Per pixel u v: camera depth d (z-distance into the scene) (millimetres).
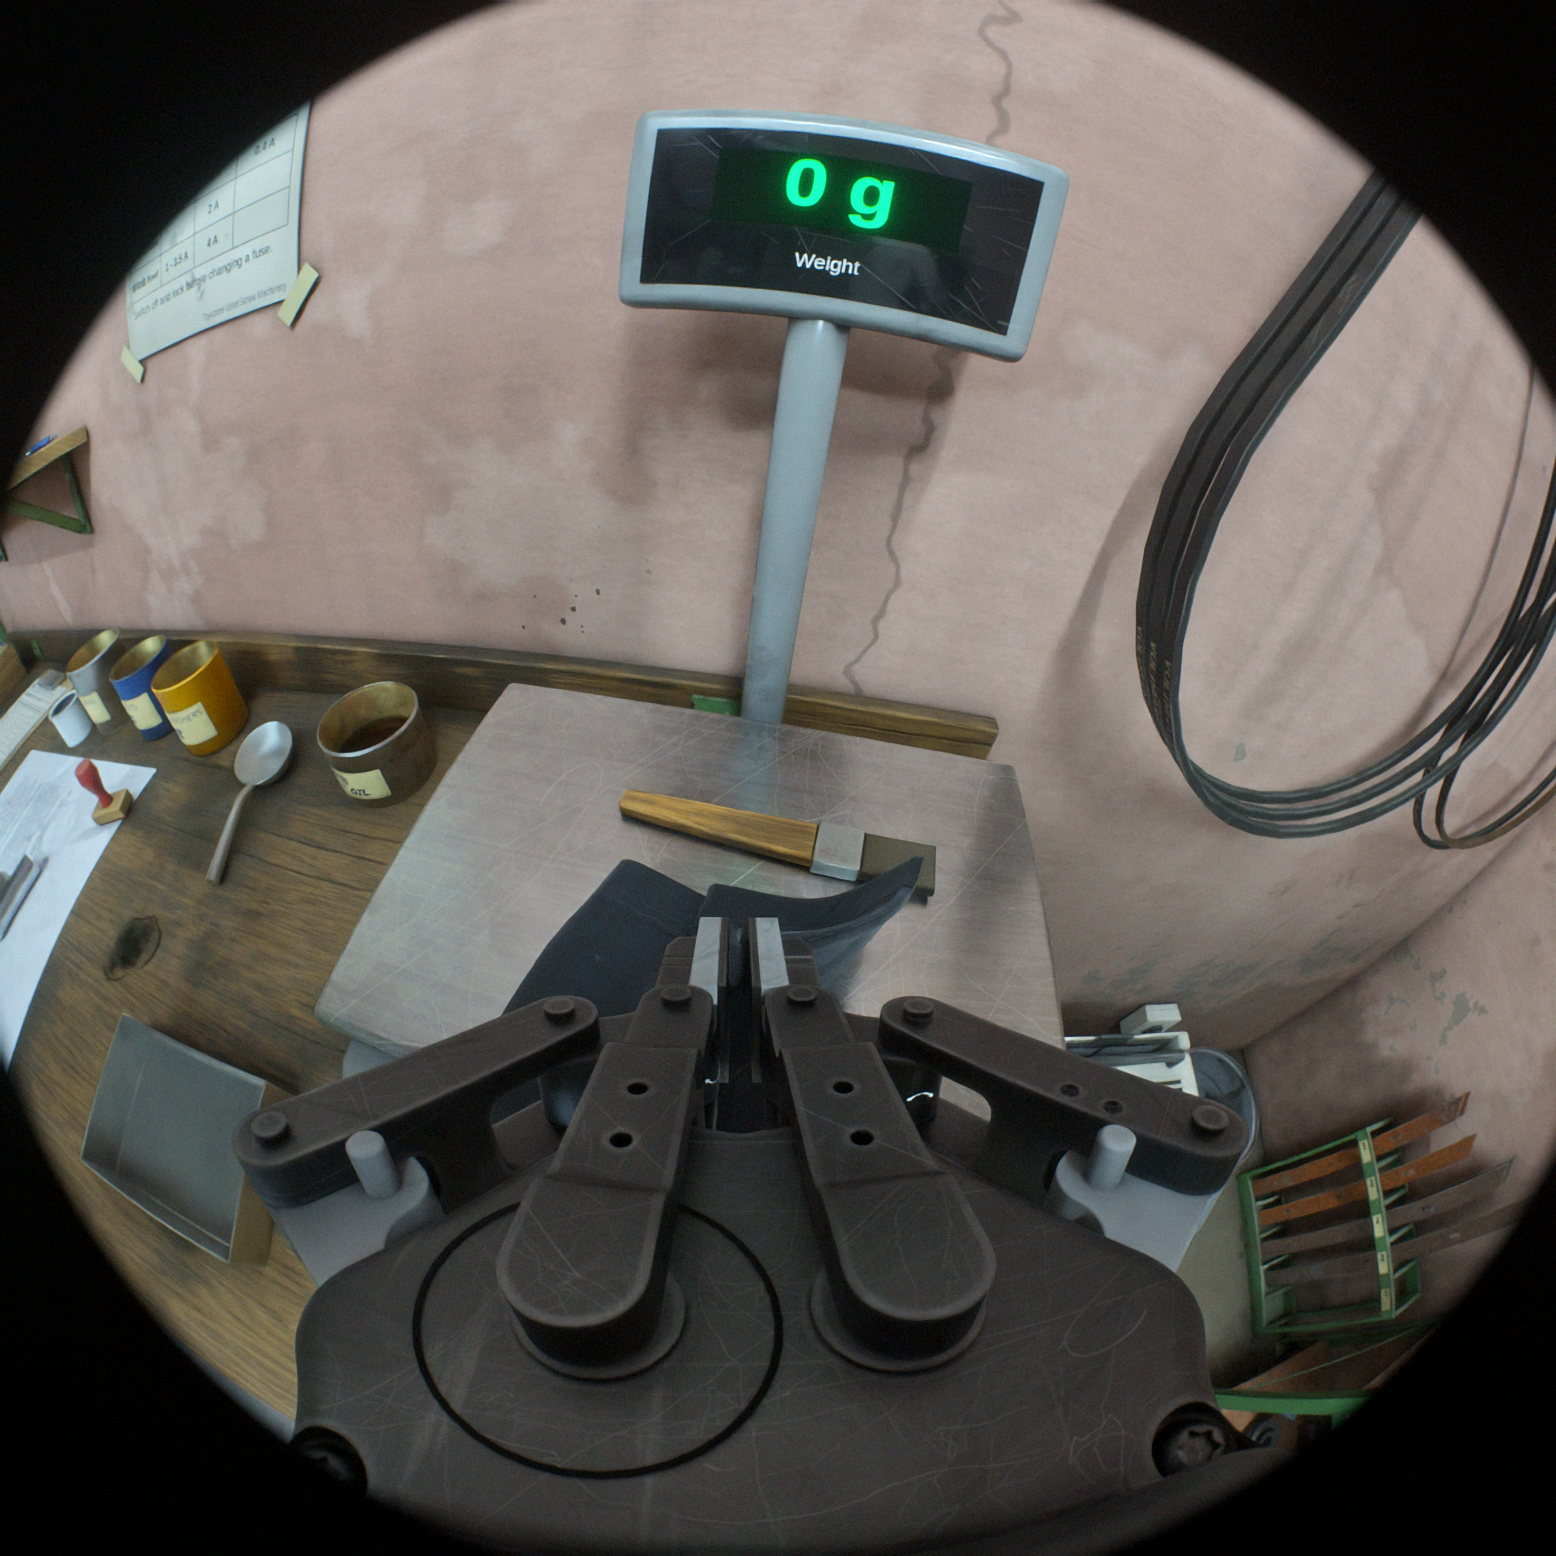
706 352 269
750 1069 137
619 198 196
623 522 350
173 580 352
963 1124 83
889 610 390
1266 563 321
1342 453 245
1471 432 185
